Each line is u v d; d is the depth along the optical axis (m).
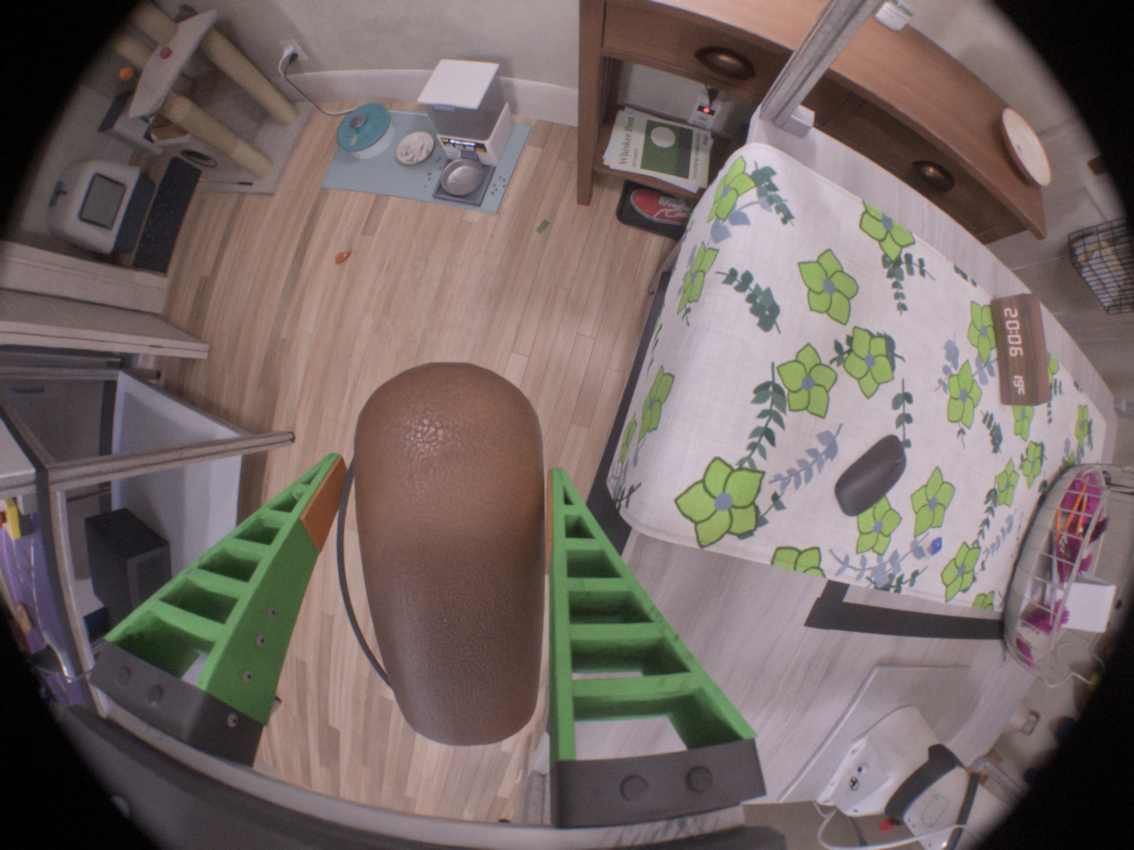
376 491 0.102
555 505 0.110
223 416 1.213
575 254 1.166
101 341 0.692
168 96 0.563
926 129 0.361
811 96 0.448
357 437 0.103
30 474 0.291
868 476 0.351
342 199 1.166
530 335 1.180
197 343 1.117
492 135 1.003
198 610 0.071
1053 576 0.320
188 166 1.156
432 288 1.178
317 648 1.253
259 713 0.062
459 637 0.112
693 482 0.370
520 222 1.163
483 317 1.180
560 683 0.066
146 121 0.937
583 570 0.103
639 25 0.432
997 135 0.350
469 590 0.110
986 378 0.363
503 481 0.109
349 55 0.880
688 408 0.371
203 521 0.996
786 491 0.376
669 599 0.385
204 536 0.999
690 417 0.370
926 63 0.348
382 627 0.111
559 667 0.069
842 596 0.382
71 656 0.333
